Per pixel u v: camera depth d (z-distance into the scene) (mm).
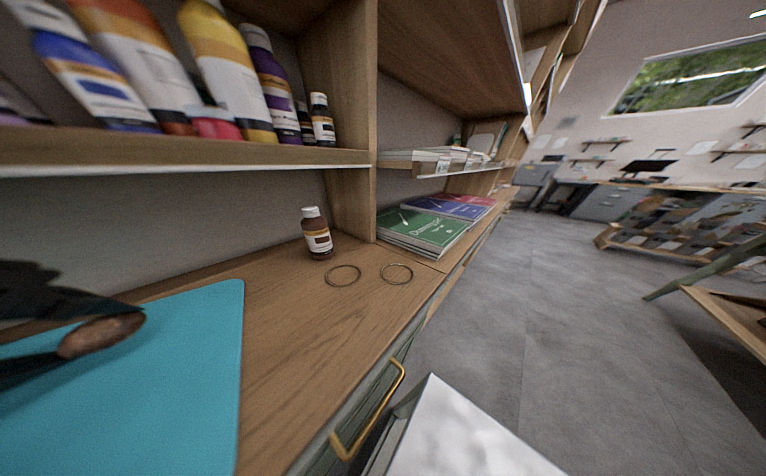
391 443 479
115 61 137
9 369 128
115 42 131
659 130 2264
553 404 648
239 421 141
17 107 137
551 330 935
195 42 150
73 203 209
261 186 349
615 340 887
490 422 183
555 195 3247
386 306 255
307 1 213
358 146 306
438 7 245
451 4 240
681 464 522
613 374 743
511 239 2041
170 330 212
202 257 331
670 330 945
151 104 156
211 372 171
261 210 371
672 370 761
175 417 141
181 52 215
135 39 134
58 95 176
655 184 2361
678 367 772
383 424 592
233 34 157
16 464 118
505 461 160
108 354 185
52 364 135
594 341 880
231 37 156
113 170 121
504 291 1214
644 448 550
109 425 136
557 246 1886
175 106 162
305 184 417
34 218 196
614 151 2574
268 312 242
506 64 384
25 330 212
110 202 228
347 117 290
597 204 2538
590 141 2600
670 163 2113
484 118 840
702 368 770
